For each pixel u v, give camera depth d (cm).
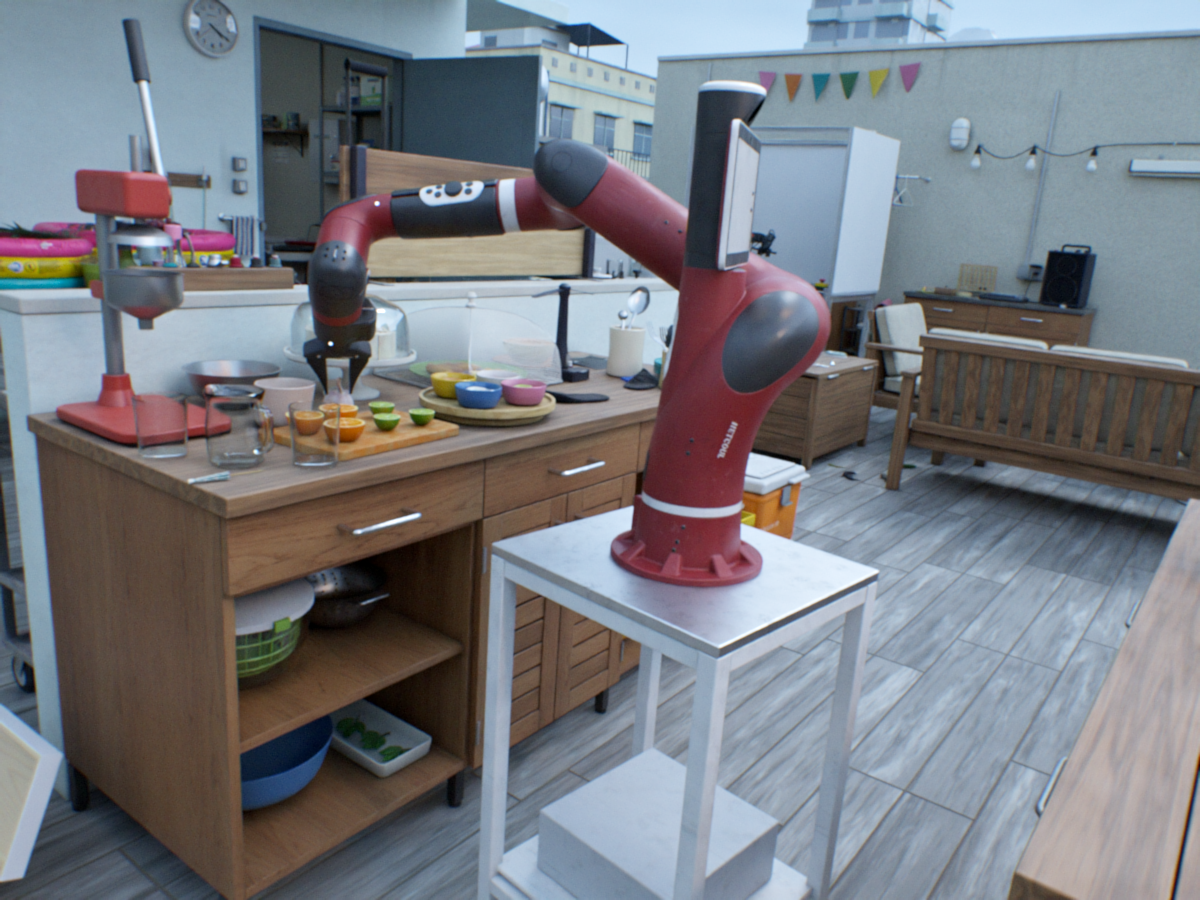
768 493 323.5
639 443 203.8
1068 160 634.3
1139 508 438.0
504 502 170.4
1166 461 371.0
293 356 179.2
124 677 152.3
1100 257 632.2
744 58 765.7
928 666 259.9
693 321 113.3
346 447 144.3
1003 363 396.4
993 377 401.2
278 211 761.0
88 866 161.2
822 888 136.7
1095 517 417.7
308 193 733.3
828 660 259.1
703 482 115.1
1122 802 73.7
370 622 179.8
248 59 506.8
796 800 194.4
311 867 165.0
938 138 683.4
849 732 130.6
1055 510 424.3
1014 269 666.6
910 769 208.9
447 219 151.7
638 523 122.8
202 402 174.4
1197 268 599.7
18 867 142.1
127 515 142.0
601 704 221.8
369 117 675.7
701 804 104.4
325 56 694.1
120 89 457.1
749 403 111.2
